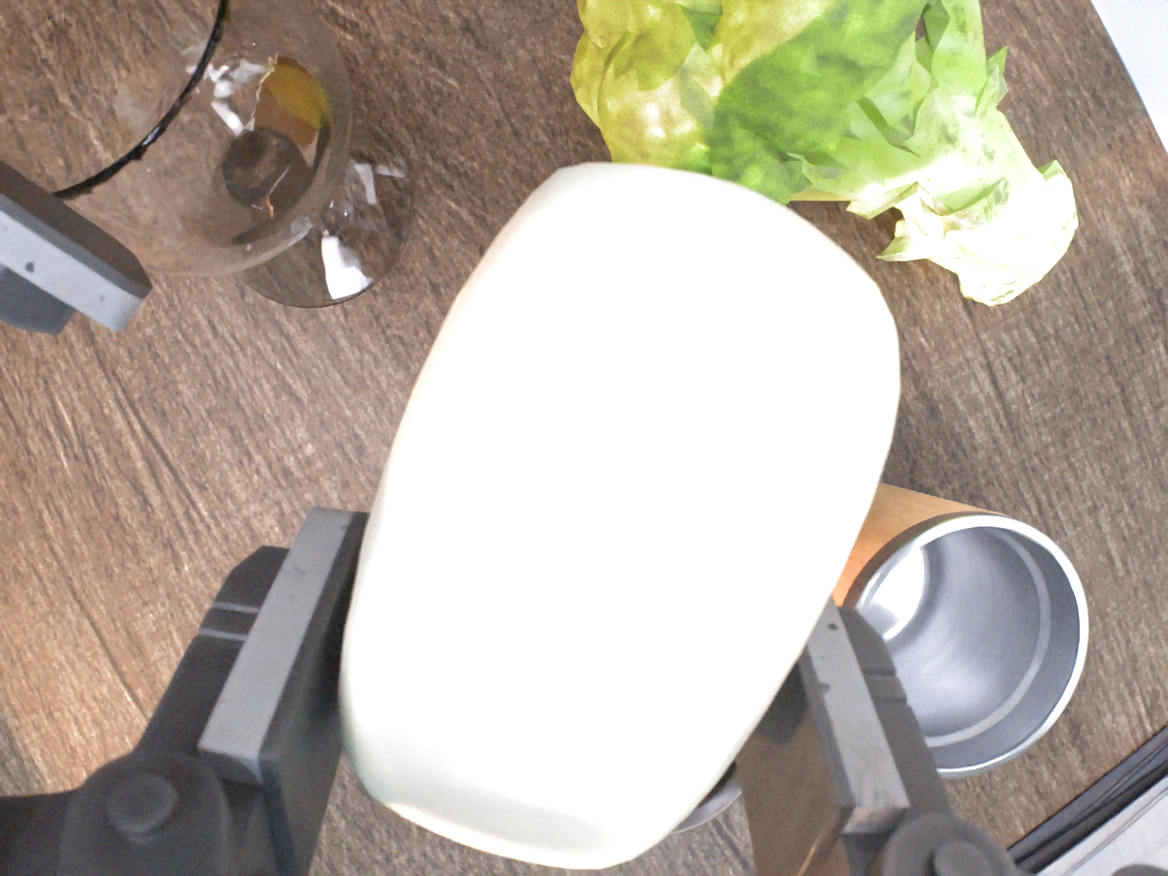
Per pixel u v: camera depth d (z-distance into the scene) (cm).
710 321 6.2
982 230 23.0
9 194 7.8
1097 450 29.5
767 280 6.1
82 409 27.6
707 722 7.1
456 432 6.4
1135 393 29.4
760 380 6.4
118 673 28.3
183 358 27.7
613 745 7.2
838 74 15.4
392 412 28.2
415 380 28.2
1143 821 29.3
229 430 28.0
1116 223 29.0
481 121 27.7
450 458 6.4
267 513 28.2
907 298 28.8
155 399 27.8
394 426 28.2
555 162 27.9
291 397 28.0
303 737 6.7
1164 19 25.4
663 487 6.6
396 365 28.1
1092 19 28.5
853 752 6.7
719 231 6.0
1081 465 29.5
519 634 6.9
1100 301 29.1
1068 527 29.6
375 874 29.2
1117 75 28.7
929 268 28.8
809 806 6.8
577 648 6.9
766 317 6.2
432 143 27.7
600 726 7.2
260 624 7.1
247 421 28.0
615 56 18.3
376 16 27.3
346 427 28.1
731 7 16.2
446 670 7.0
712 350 6.3
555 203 6.2
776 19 15.1
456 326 6.5
